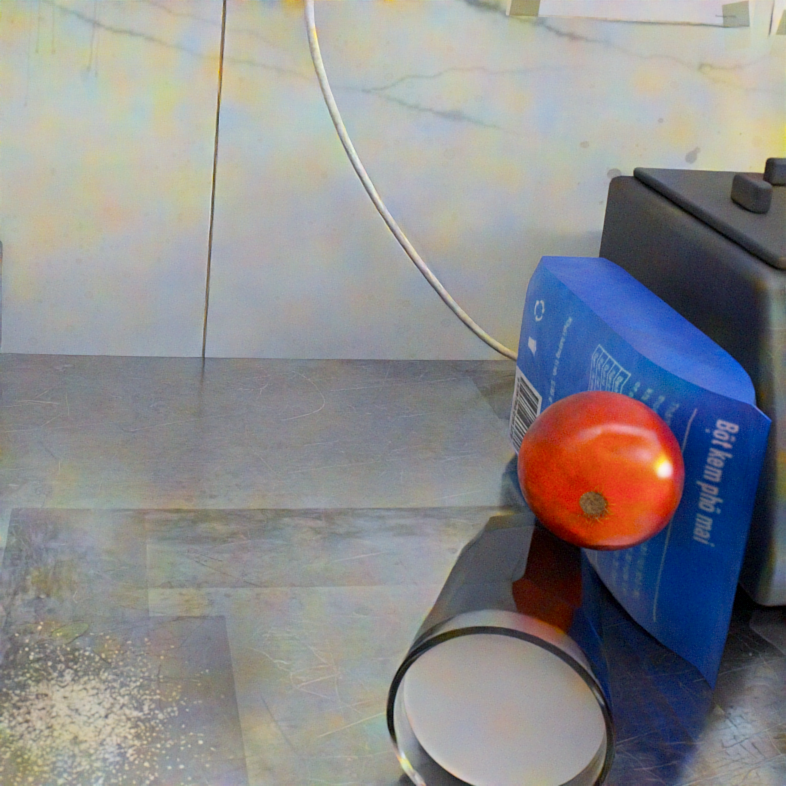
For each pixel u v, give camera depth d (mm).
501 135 877
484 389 840
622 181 777
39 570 579
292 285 886
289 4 838
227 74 844
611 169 893
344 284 890
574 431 501
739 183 690
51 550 598
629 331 593
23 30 821
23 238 855
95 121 841
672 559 530
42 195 850
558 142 883
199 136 852
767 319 573
